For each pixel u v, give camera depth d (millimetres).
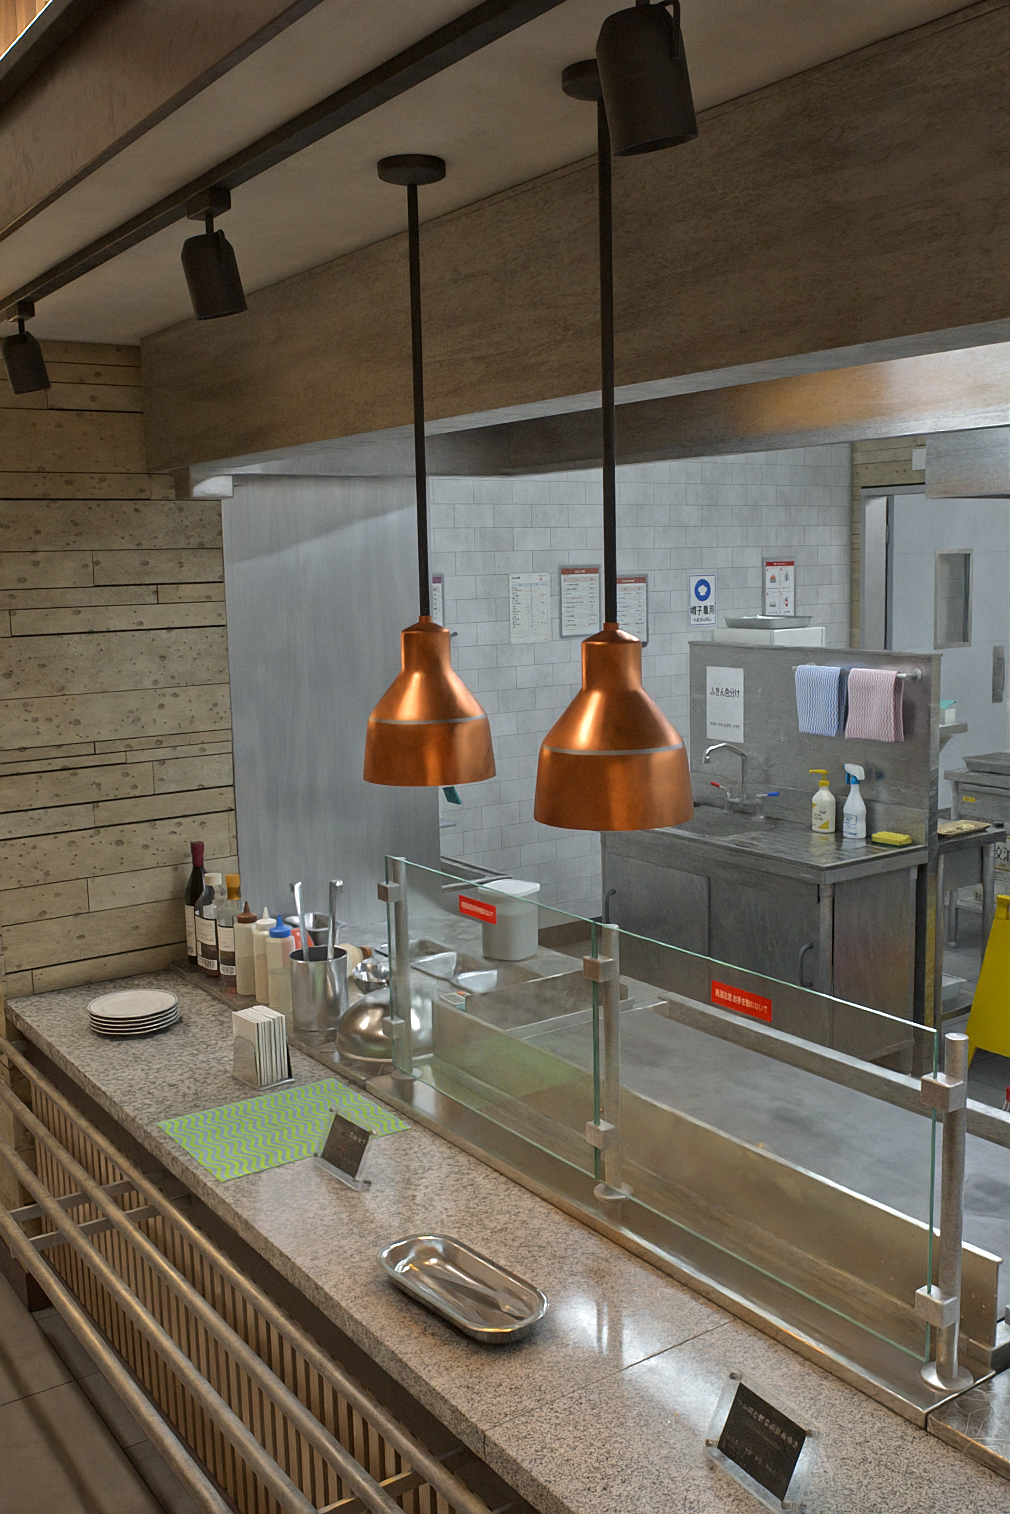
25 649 3146
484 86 1512
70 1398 2954
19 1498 2630
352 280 2315
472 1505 1534
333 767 3629
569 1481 1479
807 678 4786
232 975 3202
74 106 1679
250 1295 2002
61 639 3190
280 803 3552
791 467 6913
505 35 1364
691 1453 1521
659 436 3221
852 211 1446
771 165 1531
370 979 3089
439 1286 1889
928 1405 1562
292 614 3518
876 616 7234
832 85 1450
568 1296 1857
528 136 1697
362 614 3633
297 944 3184
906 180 1386
